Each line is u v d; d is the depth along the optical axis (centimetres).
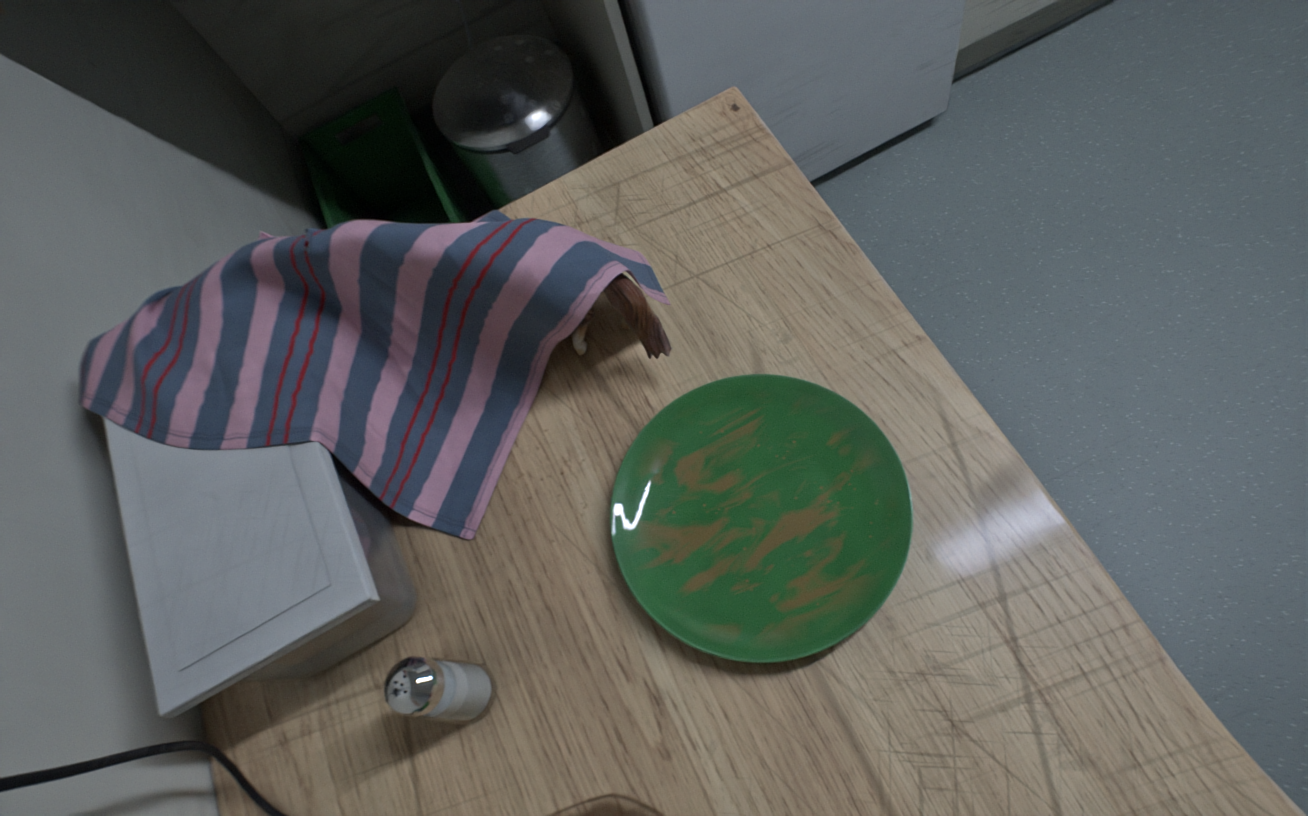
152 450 50.4
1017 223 139.5
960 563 48.3
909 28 123.6
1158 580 112.6
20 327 58.1
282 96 150.0
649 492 53.1
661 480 53.3
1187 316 126.7
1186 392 122.0
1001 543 48.2
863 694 46.5
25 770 42.8
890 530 48.4
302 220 137.5
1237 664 106.6
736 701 47.8
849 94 130.7
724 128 65.4
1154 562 113.6
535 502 55.6
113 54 98.2
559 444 57.1
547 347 57.1
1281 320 123.4
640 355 58.6
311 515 46.2
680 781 46.7
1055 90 148.8
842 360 55.1
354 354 55.7
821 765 45.5
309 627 43.5
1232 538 112.7
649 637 50.3
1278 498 113.5
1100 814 41.8
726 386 54.1
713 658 49.0
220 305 53.2
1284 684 104.9
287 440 48.2
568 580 52.9
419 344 55.9
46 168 72.0
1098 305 130.5
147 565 47.2
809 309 57.2
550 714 49.7
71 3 96.7
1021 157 144.6
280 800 51.0
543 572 53.5
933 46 129.6
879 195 147.5
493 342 56.7
